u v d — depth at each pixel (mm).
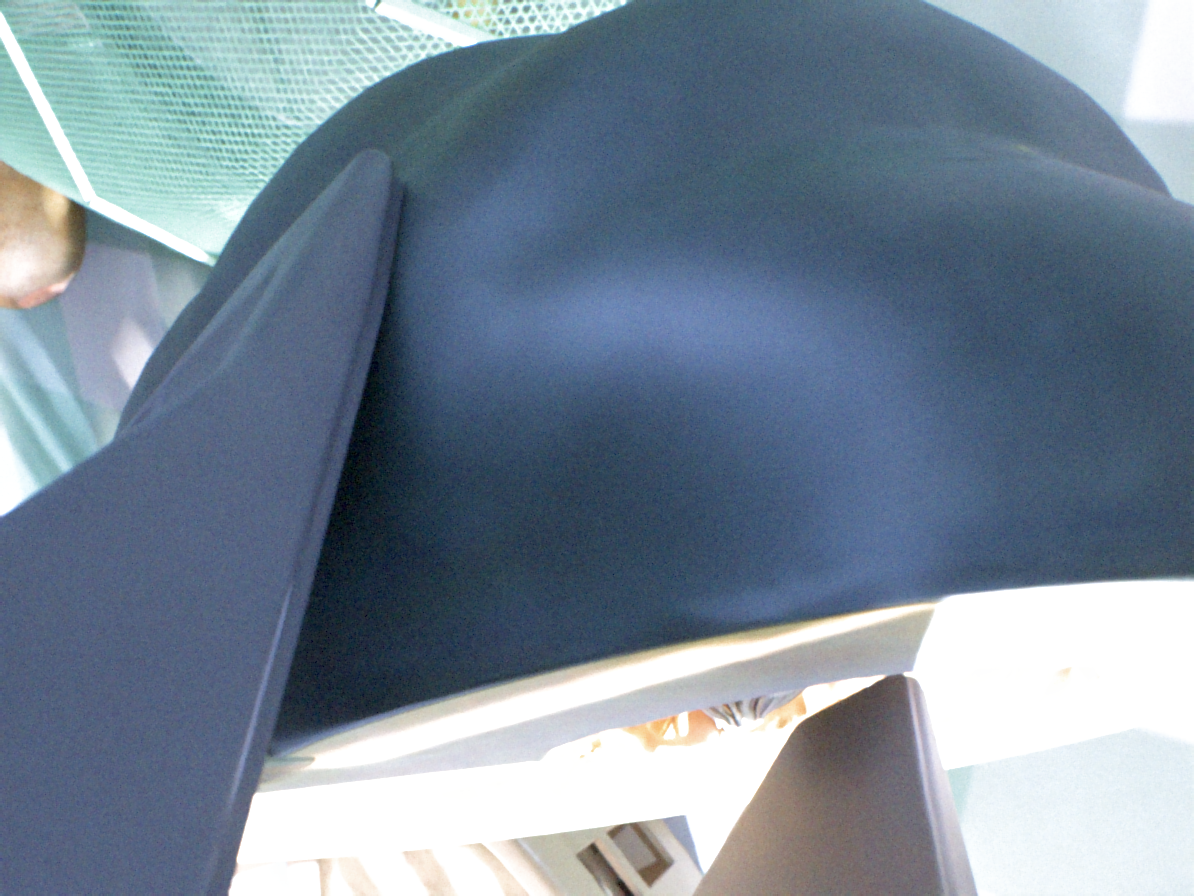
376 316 76
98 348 498
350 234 76
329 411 68
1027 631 88
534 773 144
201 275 441
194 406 61
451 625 79
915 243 72
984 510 73
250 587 59
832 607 73
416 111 98
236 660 57
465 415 75
